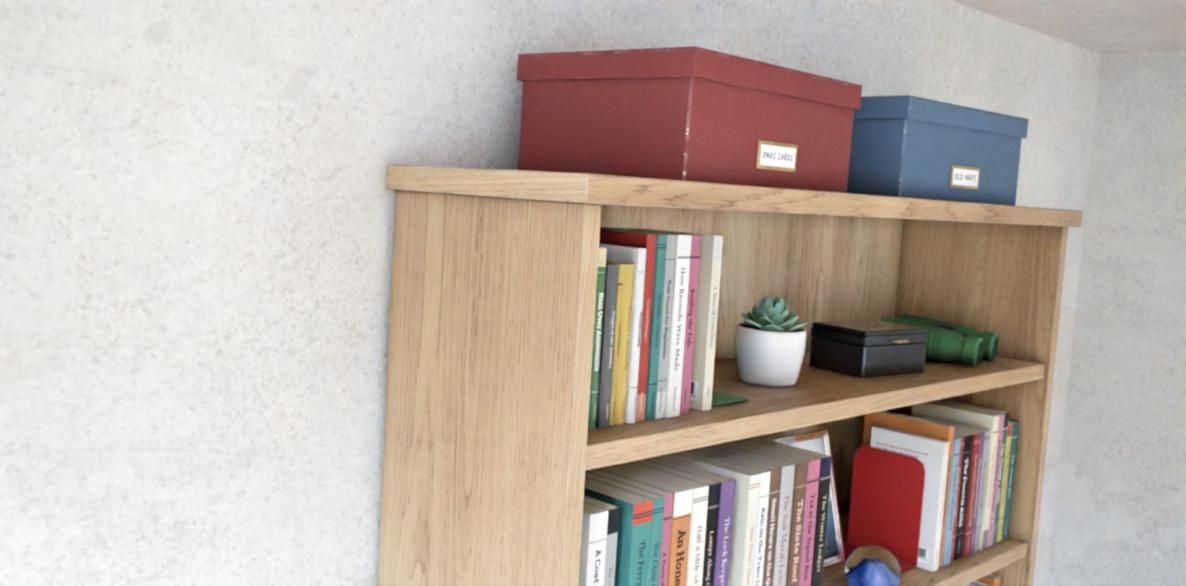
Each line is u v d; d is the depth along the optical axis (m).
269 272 0.981
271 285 0.984
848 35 1.615
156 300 0.910
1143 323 2.268
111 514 0.902
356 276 1.047
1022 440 1.599
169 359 0.923
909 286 1.726
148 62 0.884
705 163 0.981
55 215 0.845
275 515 1.012
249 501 0.991
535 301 0.903
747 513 1.120
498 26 1.140
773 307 1.244
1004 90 2.007
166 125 0.900
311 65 0.989
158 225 0.904
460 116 1.117
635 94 0.996
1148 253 2.258
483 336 0.953
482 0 1.121
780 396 1.179
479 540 0.963
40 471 0.858
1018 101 2.054
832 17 1.580
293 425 1.015
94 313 0.875
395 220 1.047
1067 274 2.315
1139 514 2.281
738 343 1.253
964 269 1.659
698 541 1.067
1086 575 2.361
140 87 0.882
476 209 0.957
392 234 1.072
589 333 0.877
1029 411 1.590
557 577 0.889
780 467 1.160
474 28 1.117
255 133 0.957
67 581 0.882
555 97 1.066
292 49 0.974
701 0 1.368
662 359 1.020
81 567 0.889
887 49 1.698
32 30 0.820
